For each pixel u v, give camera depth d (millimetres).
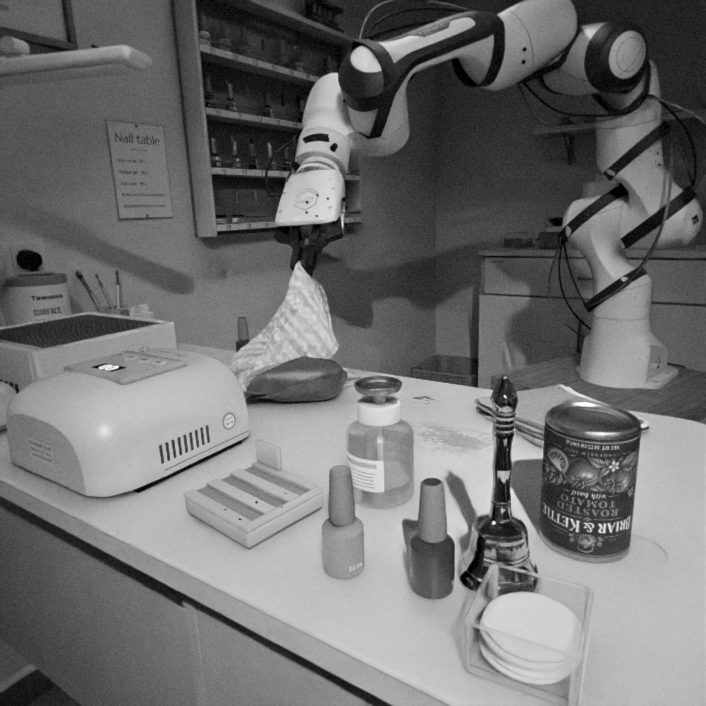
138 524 484
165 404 567
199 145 1375
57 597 717
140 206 1314
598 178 1910
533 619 324
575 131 2063
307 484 498
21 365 762
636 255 1832
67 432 522
